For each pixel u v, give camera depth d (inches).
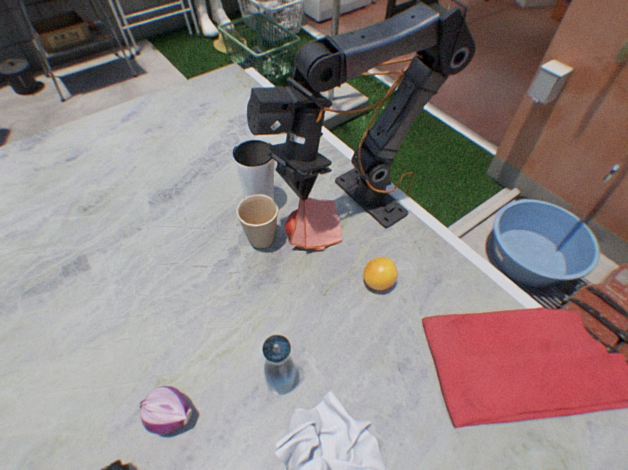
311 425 24.35
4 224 35.69
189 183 39.05
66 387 27.18
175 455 24.78
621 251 72.43
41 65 111.11
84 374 27.73
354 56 24.21
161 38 123.40
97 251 34.03
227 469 24.35
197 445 25.13
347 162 41.15
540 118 72.90
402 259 33.90
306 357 28.64
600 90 62.99
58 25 100.92
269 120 25.20
